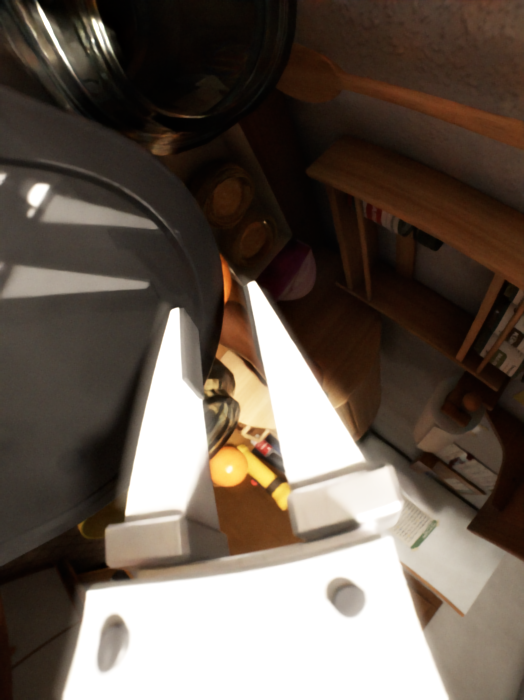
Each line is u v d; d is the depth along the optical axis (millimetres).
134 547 78
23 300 96
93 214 100
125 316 133
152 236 122
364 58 239
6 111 67
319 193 473
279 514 2547
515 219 249
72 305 112
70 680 54
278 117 347
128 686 51
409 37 203
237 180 327
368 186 298
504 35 174
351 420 631
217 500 2706
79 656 55
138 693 50
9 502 131
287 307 528
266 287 451
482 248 248
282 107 341
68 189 89
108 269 116
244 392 495
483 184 262
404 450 1882
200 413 124
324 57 190
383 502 72
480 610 1935
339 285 503
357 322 491
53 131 75
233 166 315
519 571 1957
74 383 130
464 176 271
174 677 50
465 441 904
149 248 124
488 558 1616
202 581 59
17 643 1554
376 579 52
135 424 173
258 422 474
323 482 80
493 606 1927
